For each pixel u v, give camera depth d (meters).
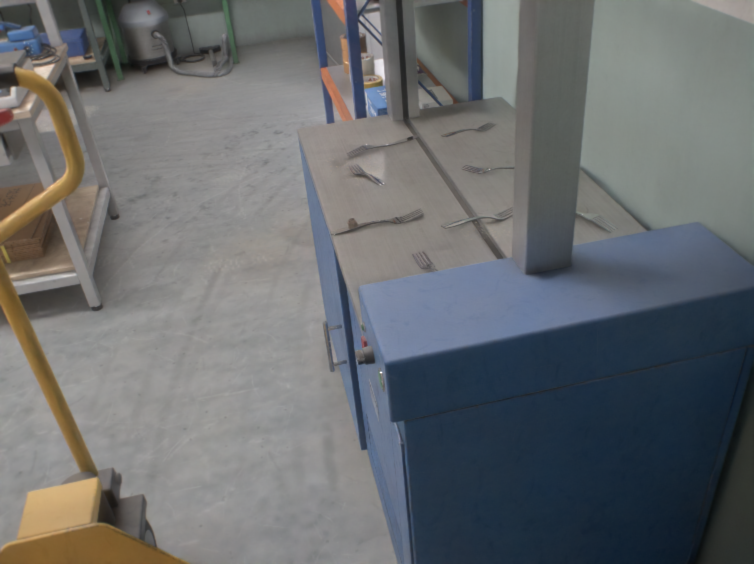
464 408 1.056
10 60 2.324
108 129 4.259
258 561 1.735
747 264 1.094
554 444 1.143
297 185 3.426
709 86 1.173
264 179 3.511
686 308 1.038
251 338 2.467
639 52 1.359
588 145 1.641
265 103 4.410
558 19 0.904
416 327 1.032
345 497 1.873
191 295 2.718
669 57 1.267
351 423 2.093
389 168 1.708
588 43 0.930
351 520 1.812
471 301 1.073
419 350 0.989
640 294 1.053
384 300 1.094
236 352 2.410
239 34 5.486
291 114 4.217
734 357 1.120
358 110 2.249
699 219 1.269
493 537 1.246
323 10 4.906
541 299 1.063
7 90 2.223
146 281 2.826
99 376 2.365
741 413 1.254
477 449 1.109
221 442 2.072
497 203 1.522
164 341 2.493
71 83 2.922
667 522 1.339
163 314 2.629
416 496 1.140
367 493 1.878
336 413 2.132
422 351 0.987
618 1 1.399
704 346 1.091
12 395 2.321
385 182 1.648
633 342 1.053
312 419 2.120
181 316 2.609
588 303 1.046
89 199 3.060
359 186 1.642
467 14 2.312
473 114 1.946
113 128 4.266
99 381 2.343
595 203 1.488
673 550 1.398
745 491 1.286
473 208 1.513
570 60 0.938
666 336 1.061
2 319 2.688
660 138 1.344
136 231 3.176
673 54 1.254
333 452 2.006
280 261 2.868
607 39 1.468
